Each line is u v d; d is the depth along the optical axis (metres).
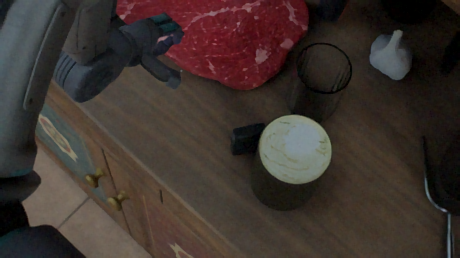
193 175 0.803
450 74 0.878
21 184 0.416
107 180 1.217
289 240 0.777
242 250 0.770
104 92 0.840
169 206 0.972
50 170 1.712
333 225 0.787
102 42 0.590
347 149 0.826
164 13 0.743
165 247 1.340
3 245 0.385
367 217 0.793
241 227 0.780
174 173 0.802
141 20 0.700
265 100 0.847
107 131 0.820
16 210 0.444
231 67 0.842
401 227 0.790
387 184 0.811
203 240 0.973
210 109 0.838
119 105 0.834
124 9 0.868
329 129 0.836
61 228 1.653
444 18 0.914
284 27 0.871
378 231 0.786
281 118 0.724
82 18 0.533
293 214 0.790
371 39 0.892
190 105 0.839
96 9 0.535
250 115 0.838
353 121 0.842
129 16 0.864
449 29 0.907
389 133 0.838
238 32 0.862
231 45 0.855
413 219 0.794
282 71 0.865
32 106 0.413
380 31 0.898
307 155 0.709
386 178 0.814
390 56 0.834
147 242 1.462
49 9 0.401
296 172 0.701
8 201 0.418
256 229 0.780
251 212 0.788
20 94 0.400
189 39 0.856
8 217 0.433
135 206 1.202
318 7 0.889
